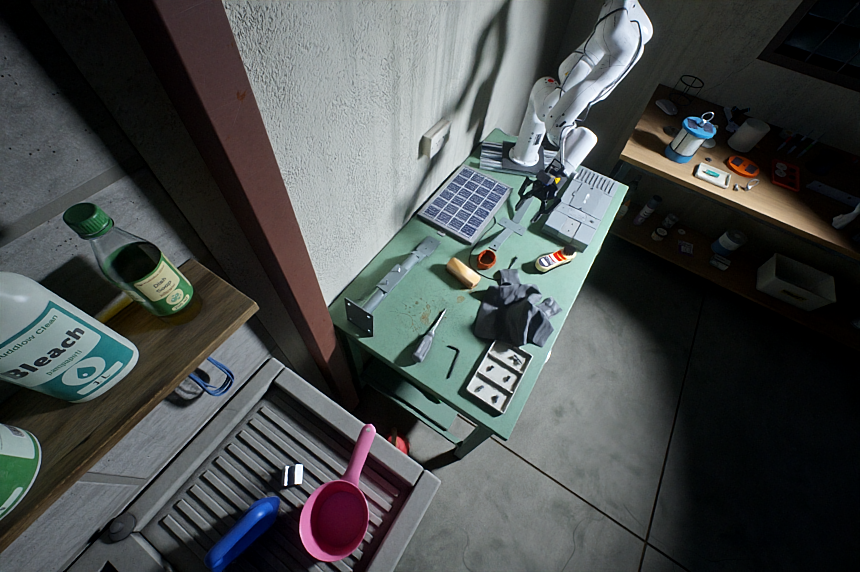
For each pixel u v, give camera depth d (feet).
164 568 2.351
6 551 1.873
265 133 1.571
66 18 1.106
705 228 7.210
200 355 1.659
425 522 4.783
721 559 4.813
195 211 1.819
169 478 2.610
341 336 4.026
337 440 2.919
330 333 3.263
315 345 3.185
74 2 1.104
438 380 3.312
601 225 4.523
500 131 5.409
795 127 5.429
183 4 1.084
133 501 2.558
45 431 1.442
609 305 6.839
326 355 3.444
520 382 3.360
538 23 4.809
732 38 5.137
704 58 5.448
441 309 3.710
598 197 4.557
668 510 5.075
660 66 5.805
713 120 5.410
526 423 5.563
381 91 2.633
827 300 5.927
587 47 3.710
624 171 5.053
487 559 4.622
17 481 1.288
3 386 1.469
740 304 7.084
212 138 1.411
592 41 3.670
